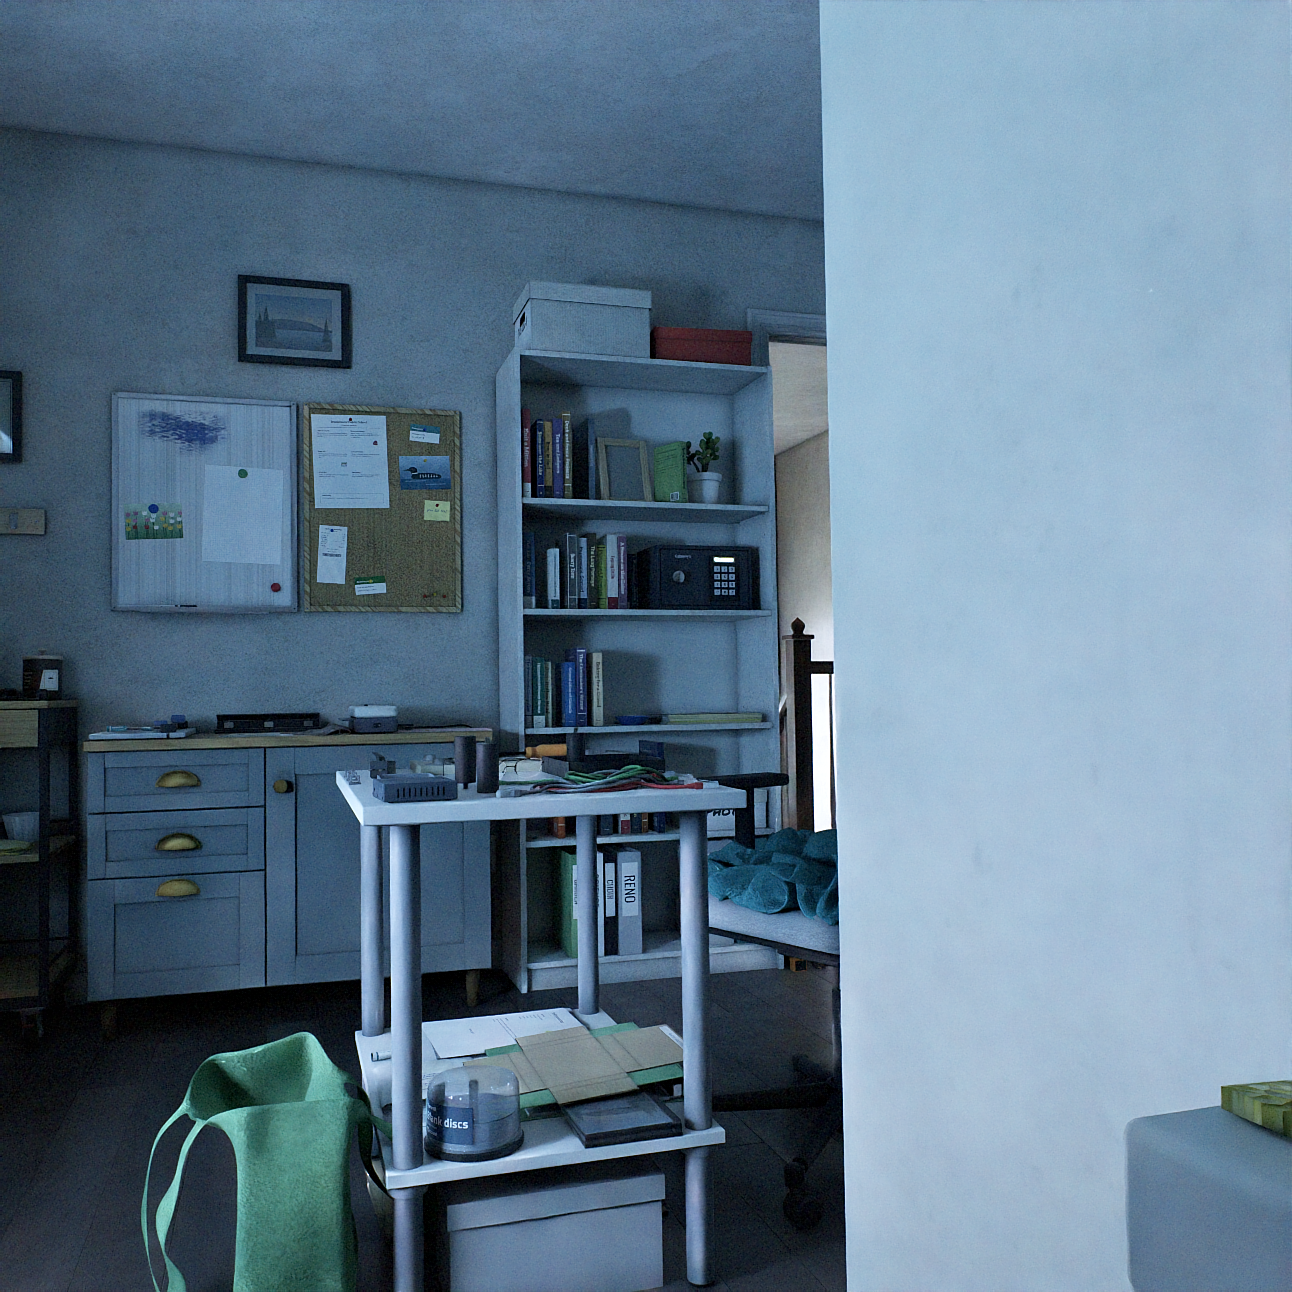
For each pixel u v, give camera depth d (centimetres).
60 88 302.0
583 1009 222.7
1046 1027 42.0
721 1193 193.2
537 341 332.6
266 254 341.3
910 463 50.9
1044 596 42.0
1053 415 41.5
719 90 308.2
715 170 355.7
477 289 359.6
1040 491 42.2
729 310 384.4
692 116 321.9
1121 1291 38.3
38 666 306.7
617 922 335.0
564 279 368.0
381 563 346.5
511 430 334.6
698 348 350.7
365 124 323.6
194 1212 189.1
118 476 326.0
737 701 377.4
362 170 350.5
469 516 356.1
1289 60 31.7
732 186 367.2
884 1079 53.4
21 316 321.3
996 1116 45.0
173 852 286.1
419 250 354.7
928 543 49.6
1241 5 33.3
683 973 165.2
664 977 337.9
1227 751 33.9
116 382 327.9
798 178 362.1
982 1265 45.9
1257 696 32.8
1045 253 41.9
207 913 287.9
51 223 324.5
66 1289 165.1
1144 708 37.2
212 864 288.0
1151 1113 36.9
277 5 267.2
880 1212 53.8
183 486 330.9
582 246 370.2
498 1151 154.5
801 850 212.8
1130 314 37.7
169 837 284.5
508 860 342.0
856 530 55.8
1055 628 41.4
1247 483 33.2
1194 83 35.0
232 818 289.8
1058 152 41.2
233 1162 209.4
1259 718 32.8
